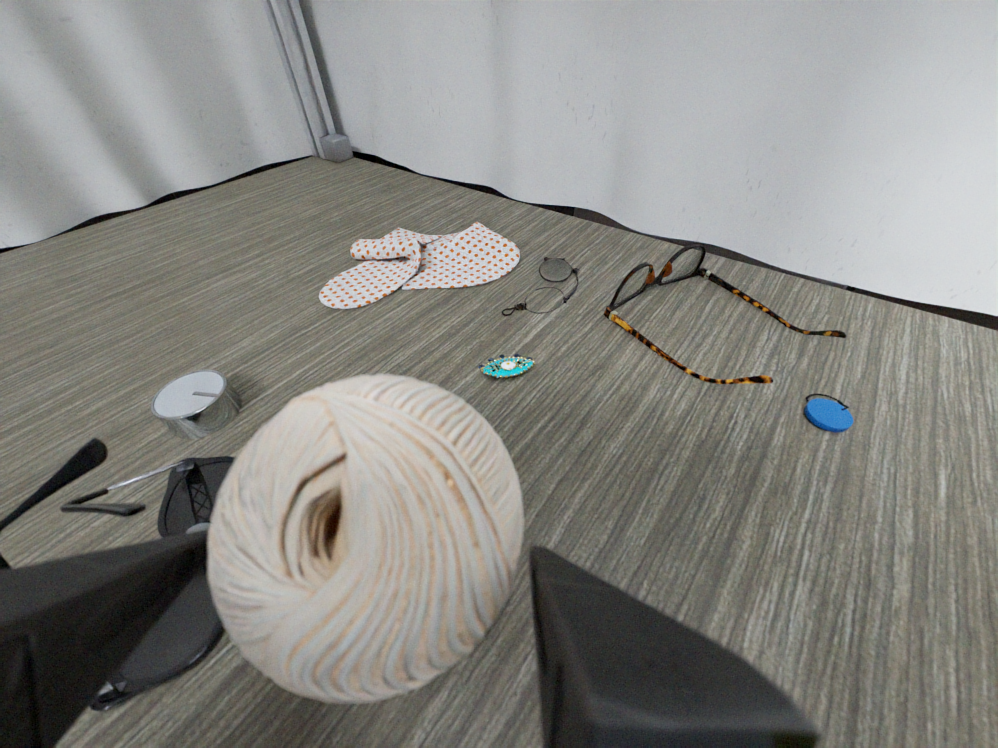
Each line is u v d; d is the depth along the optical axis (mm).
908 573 212
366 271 444
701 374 321
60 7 485
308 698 182
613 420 290
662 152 433
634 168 466
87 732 176
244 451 90
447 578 77
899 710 173
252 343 365
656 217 477
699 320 370
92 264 481
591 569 218
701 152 416
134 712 181
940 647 189
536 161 532
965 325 354
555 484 255
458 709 178
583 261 452
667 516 238
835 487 248
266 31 633
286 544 79
